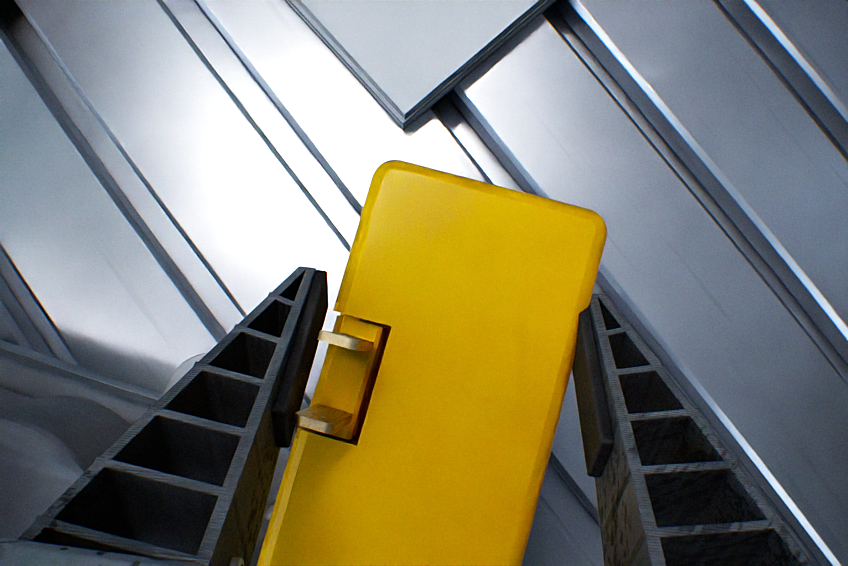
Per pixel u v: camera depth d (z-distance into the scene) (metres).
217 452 0.090
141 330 0.185
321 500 0.113
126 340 0.185
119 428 0.142
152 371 0.184
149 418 0.087
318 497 0.113
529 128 0.194
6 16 0.209
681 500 0.091
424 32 0.186
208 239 0.189
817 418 0.185
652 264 0.189
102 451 0.126
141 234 0.189
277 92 0.194
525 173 0.193
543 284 0.115
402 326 0.115
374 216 0.117
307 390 0.184
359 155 0.192
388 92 0.184
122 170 0.203
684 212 0.191
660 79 0.196
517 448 0.112
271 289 0.187
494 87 0.195
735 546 0.082
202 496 0.079
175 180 0.191
